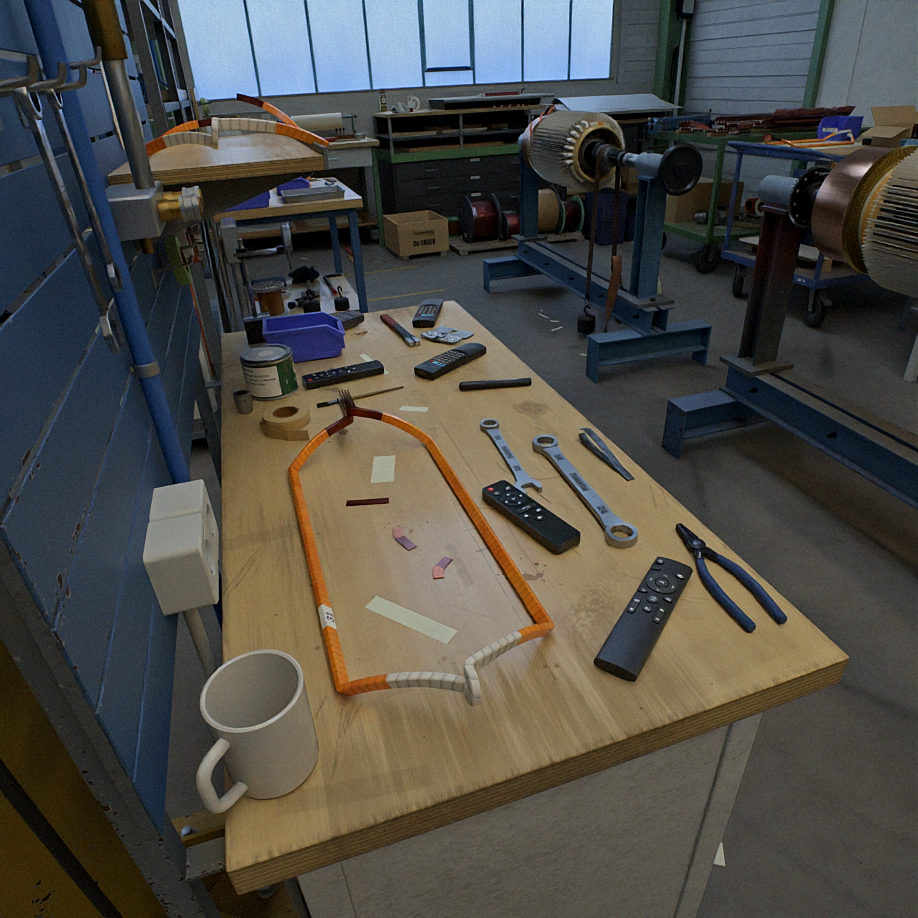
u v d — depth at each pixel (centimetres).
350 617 70.5
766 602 68.2
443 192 589.0
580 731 56.9
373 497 90.7
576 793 64.7
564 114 340.0
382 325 154.6
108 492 52.7
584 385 308.4
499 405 114.2
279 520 86.9
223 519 87.6
